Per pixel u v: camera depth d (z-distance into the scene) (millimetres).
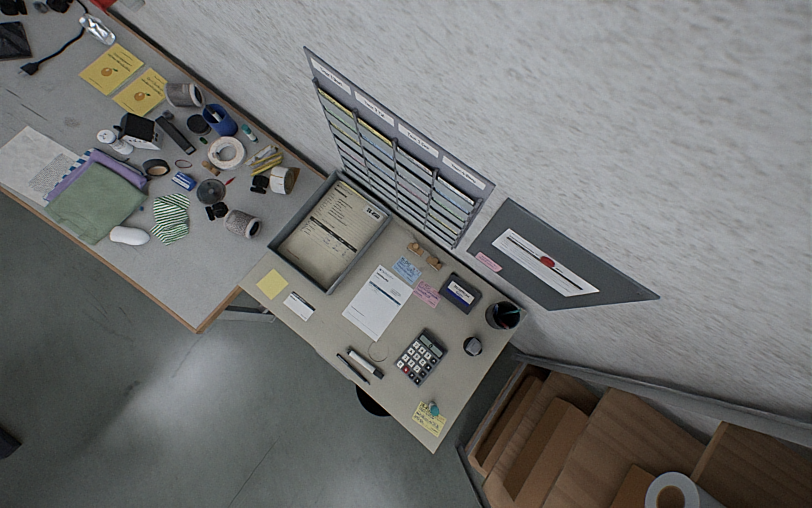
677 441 1141
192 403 2063
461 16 431
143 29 1642
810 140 331
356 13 555
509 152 575
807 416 702
